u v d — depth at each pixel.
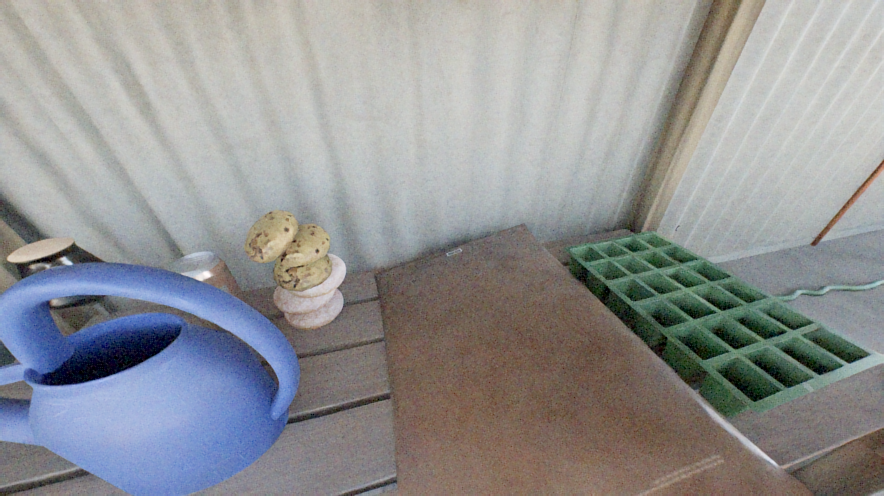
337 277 0.433
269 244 0.352
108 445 0.218
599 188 0.655
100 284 0.189
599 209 0.706
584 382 0.286
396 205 0.549
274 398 0.304
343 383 0.377
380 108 0.451
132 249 0.476
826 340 0.374
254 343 0.240
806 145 0.760
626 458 0.240
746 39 0.463
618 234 0.679
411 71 0.442
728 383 0.314
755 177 0.768
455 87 0.472
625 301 0.423
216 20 0.362
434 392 0.312
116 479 0.247
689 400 0.268
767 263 0.935
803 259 0.949
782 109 0.653
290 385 0.281
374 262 0.614
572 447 0.250
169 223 0.468
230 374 0.259
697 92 0.505
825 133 0.737
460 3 0.409
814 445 0.307
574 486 0.234
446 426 0.284
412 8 0.397
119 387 0.214
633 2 0.466
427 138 0.494
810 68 0.628
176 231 0.478
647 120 0.581
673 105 0.548
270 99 0.411
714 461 0.233
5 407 0.254
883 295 0.803
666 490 0.224
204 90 0.389
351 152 0.479
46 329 0.216
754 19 0.448
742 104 0.637
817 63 0.623
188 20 0.347
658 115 0.599
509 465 0.249
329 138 0.462
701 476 0.227
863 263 0.925
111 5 0.326
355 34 0.401
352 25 0.396
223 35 0.372
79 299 0.360
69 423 0.211
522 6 0.422
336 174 0.499
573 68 0.504
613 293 0.455
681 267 0.489
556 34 0.456
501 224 0.636
